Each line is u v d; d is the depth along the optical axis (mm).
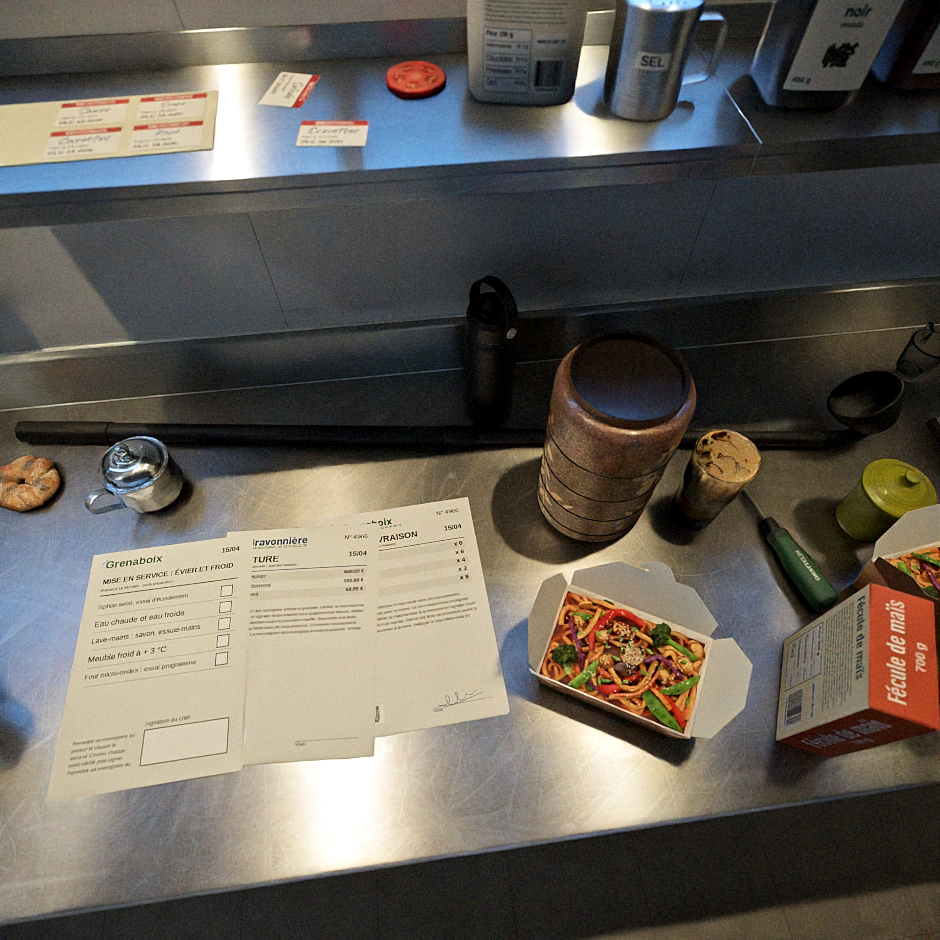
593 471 674
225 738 697
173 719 708
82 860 637
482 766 687
